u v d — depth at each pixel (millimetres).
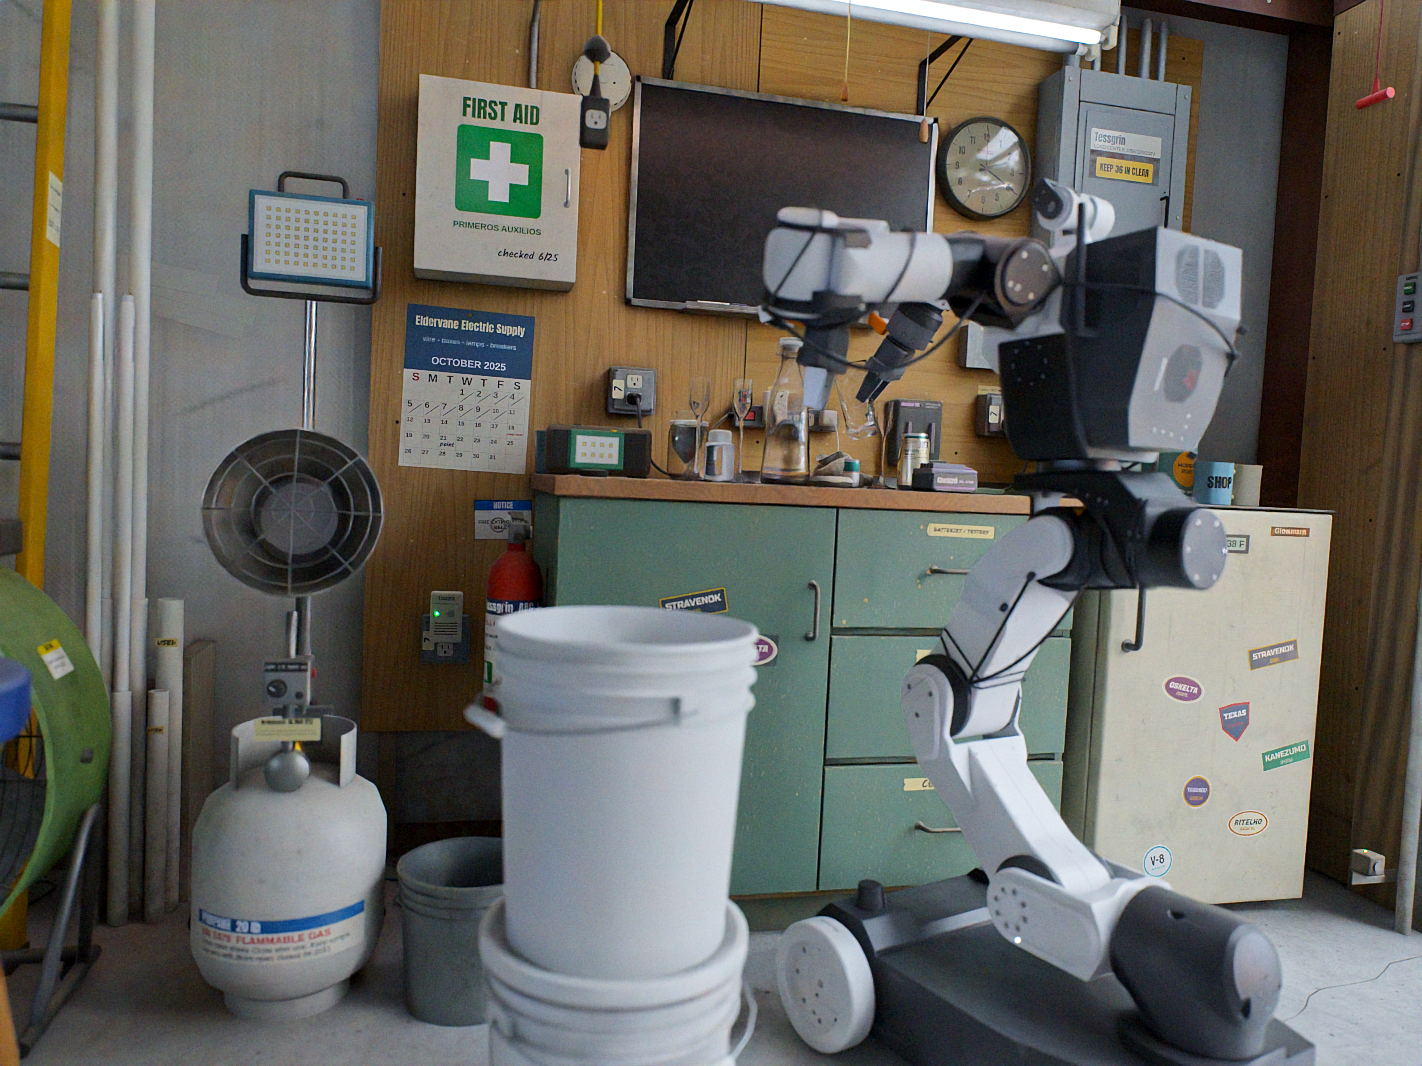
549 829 1090
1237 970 1296
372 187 2268
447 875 1834
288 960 1592
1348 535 2450
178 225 2175
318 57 2226
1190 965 1324
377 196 2229
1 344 2109
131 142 1918
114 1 1897
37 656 1525
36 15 2093
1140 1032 1371
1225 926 1334
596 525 1859
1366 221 2429
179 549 2218
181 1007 1671
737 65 2401
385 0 2207
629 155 2354
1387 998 1893
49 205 1813
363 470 1677
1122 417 1391
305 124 2226
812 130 2441
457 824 2390
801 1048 1635
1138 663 2124
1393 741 2315
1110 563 1453
